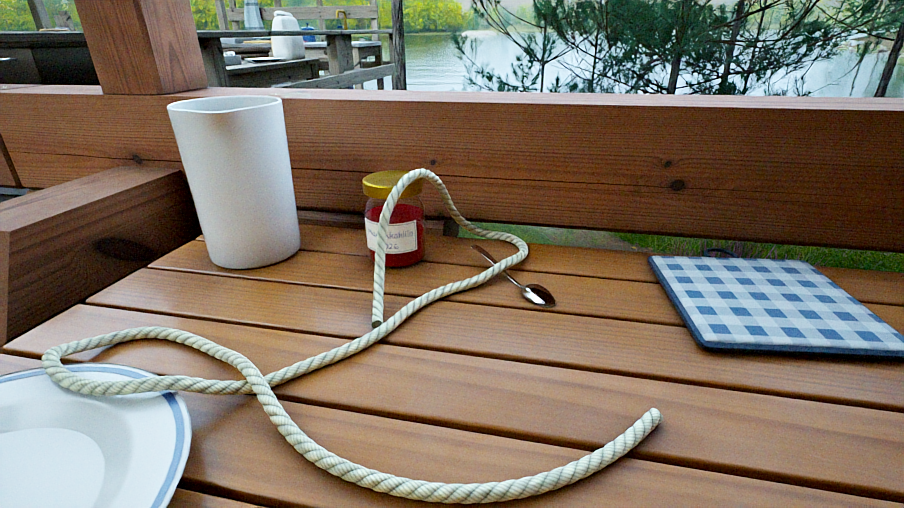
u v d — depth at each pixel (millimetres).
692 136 546
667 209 587
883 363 385
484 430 330
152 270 550
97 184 657
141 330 423
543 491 276
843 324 414
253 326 451
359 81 3664
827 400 352
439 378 374
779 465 297
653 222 598
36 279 534
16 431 322
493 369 383
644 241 3393
